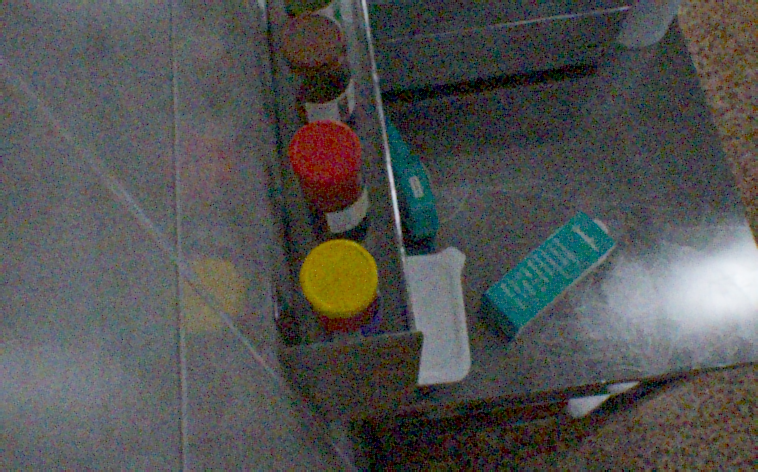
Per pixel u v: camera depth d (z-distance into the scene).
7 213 0.117
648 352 1.053
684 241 1.116
